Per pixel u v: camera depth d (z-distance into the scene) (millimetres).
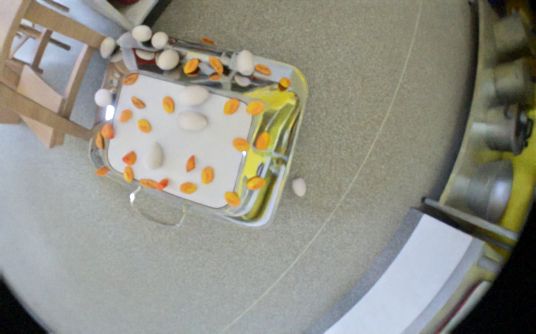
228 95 451
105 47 477
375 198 645
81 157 661
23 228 622
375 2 705
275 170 465
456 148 654
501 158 516
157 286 617
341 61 684
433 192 640
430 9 707
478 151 524
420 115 668
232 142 441
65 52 697
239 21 696
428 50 689
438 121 665
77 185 651
